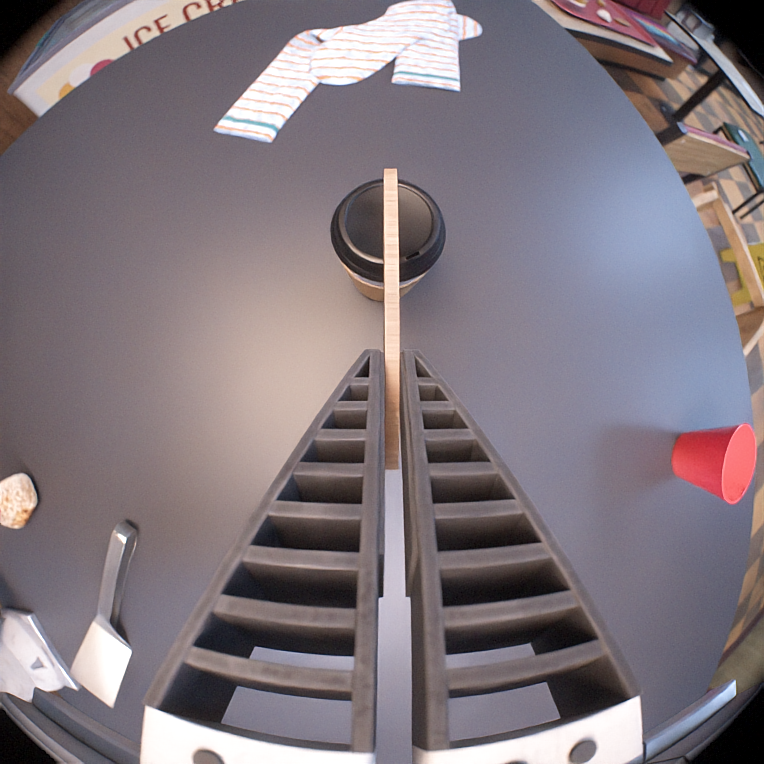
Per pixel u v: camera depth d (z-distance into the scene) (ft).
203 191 0.994
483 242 0.997
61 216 0.988
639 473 0.978
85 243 0.985
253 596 0.189
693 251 1.012
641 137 1.031
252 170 0.998
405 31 0.951
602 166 1.017
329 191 0.997
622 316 0.995
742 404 0.993
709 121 4.168
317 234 0.992
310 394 0.975
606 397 0.985
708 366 0.995
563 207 1.006
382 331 0.983
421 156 1.005
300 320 0.982
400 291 0.803
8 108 2.051
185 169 0.997
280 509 0.203
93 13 1.557
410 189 0.642
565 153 1.016
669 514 0.973
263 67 1.018
